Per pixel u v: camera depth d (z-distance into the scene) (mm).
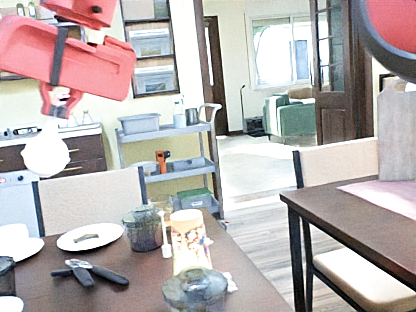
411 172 1296
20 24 494
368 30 224
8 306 712
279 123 6059
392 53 217
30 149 570
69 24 2673
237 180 4424
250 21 7573
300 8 7699
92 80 585
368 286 1245
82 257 978
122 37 3004
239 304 707
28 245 1067
